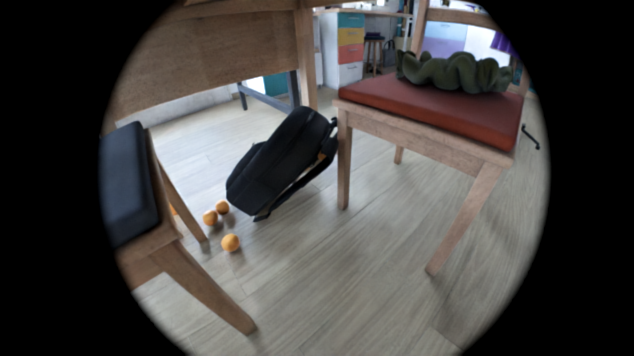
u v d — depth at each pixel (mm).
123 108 471
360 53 2057
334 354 415
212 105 1878
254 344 433
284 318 484
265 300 521
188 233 704
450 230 442
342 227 708
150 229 202
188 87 573
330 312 493
